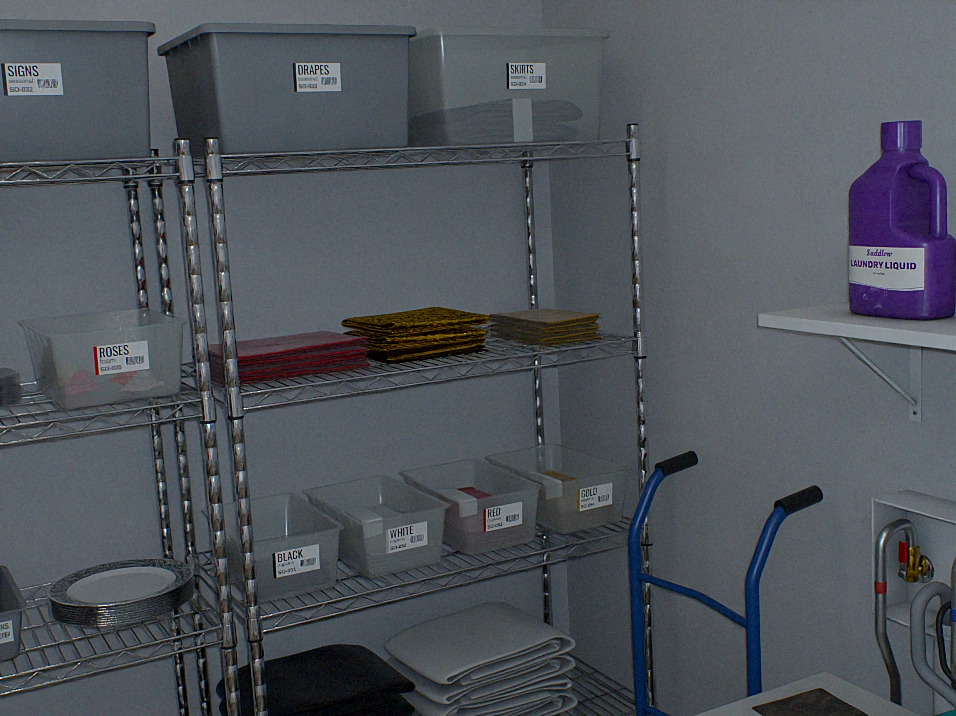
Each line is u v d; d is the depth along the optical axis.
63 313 2.303
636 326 2.415
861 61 1.925
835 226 2.020
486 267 2.757
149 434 2.383
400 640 2.562
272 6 2.438
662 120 2.404
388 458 2.687
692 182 2.344
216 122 2.029
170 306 2.360
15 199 2.237
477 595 2.846
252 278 2.482
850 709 1.876
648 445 2.459
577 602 2.940
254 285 2.486
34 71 1.850
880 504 1.918
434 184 2.667
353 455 2.643
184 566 2.218
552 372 2.881
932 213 1.653
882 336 1.622
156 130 2.351
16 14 2.202
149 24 1.914
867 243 1.722
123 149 1.937
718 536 2.409
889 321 1.676
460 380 2.757
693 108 2.314
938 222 1.650
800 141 2.069
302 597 2.621
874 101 1.912
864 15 1.908
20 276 2.257
